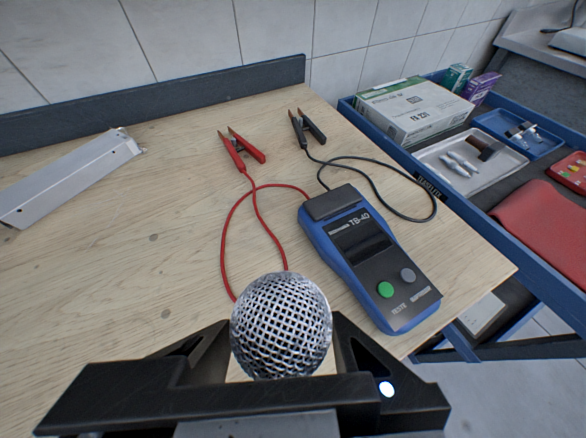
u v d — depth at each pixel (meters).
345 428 0.060
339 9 0.560
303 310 0.093
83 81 0.432
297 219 0.366
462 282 0.309
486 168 0.524
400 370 0.085
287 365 0.084
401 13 0.649
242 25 0.488
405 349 0.261
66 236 0.342
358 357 0.101
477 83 0.589
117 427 0.055
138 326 0.271
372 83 0.792
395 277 0.274
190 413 0.055
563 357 0.376
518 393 0.940
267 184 0.403
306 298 0.096
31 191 0.347
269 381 0.061
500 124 0.630
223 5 0.449
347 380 0.060
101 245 0.334
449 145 0.572
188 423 0.055
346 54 0.660
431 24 0.728
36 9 0.348
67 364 0.249
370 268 0.281
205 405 0.057
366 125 0.578
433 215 0.368
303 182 0.414
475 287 0.305
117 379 0.064
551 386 0.956
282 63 0.570
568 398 0.933
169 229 0.352
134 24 0.409
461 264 0.324
